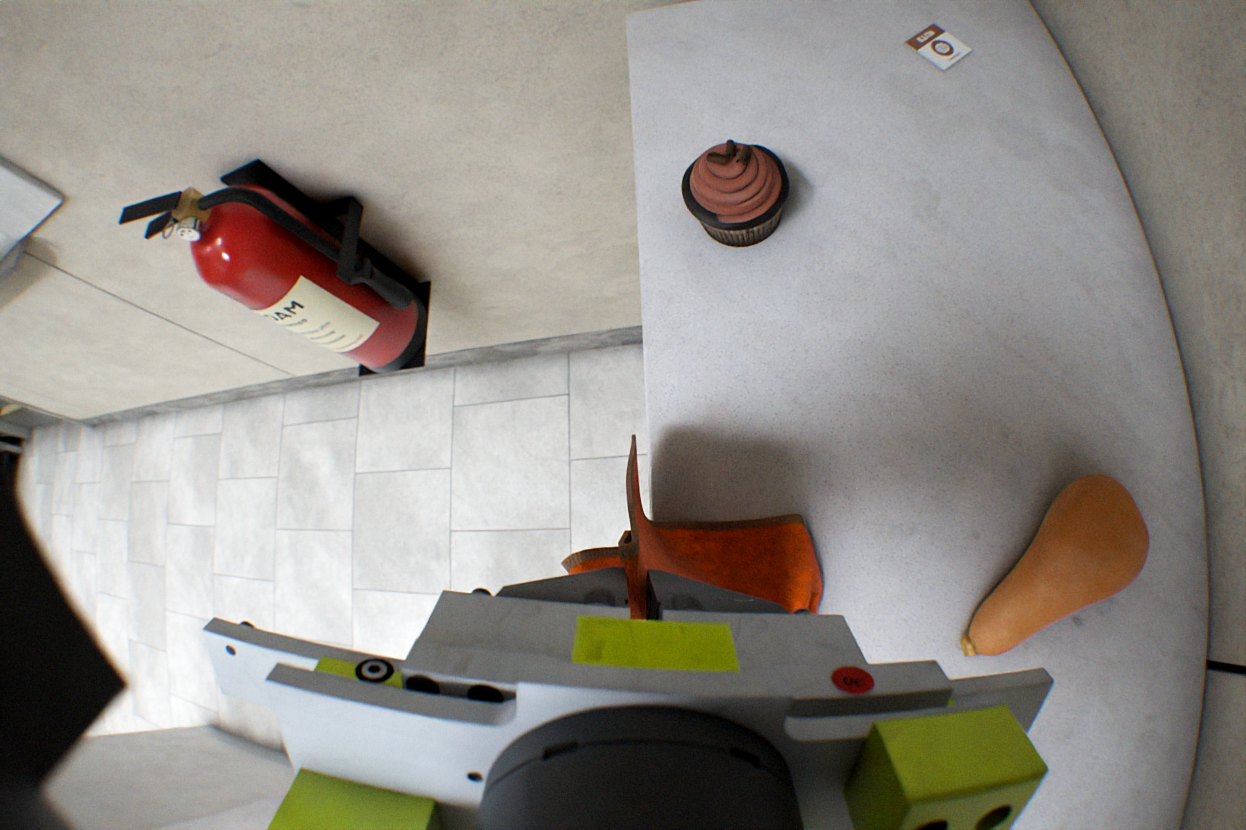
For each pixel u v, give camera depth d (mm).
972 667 284
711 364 370
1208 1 149
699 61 431
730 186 333
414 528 1436
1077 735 250
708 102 418
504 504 1385
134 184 654
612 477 1331
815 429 344
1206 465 256
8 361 1216
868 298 352
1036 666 272
